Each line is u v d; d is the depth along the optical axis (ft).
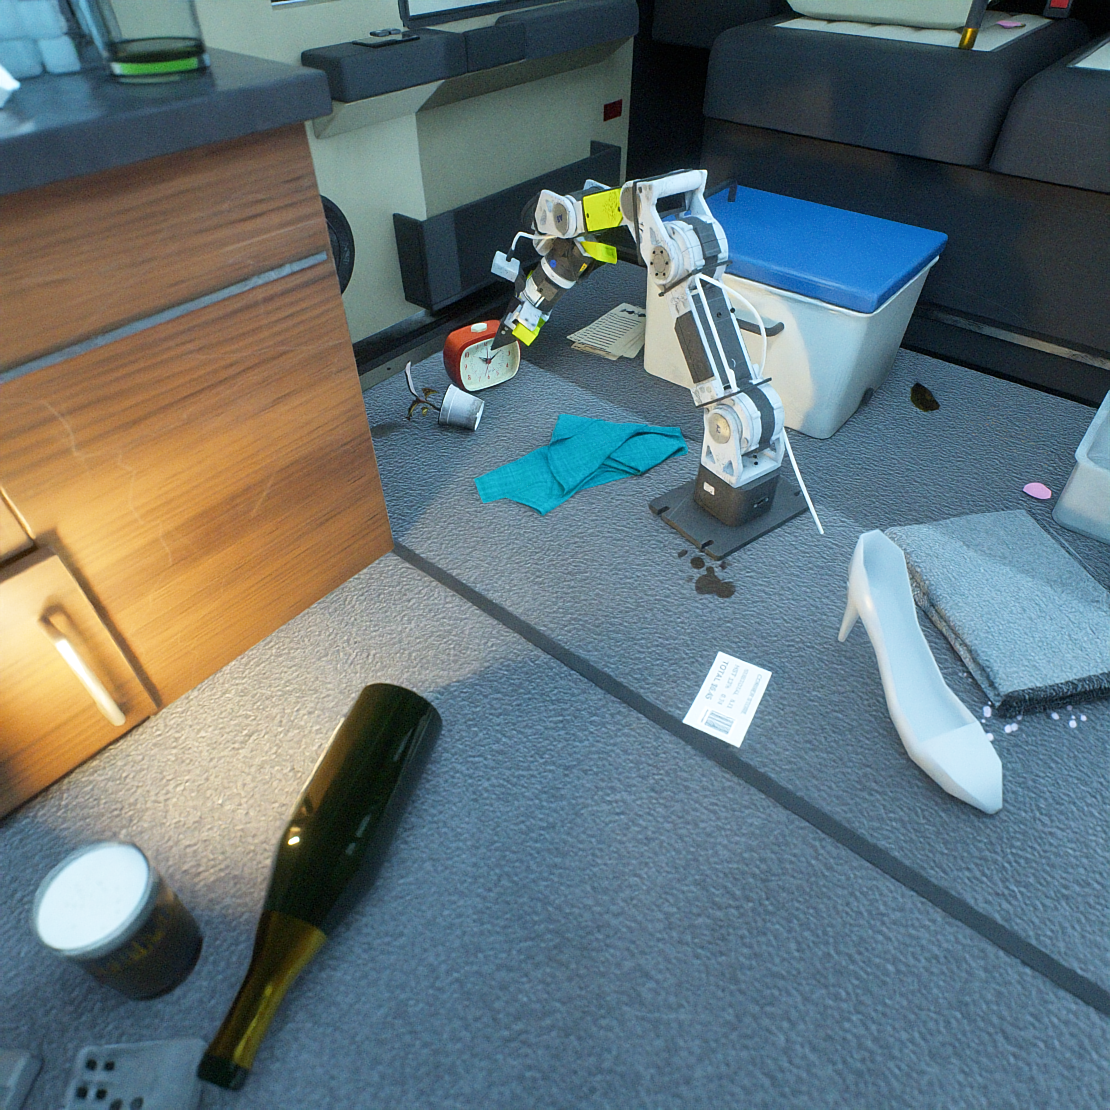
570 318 4.432
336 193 3.551
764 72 3.725
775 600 2.770
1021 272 3.586
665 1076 1.698
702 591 2.801
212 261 1.896
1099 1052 1.730
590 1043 1.745
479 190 4.244
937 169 3.577
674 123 5.410
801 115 3.724
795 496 3.161
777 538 3.018
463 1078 1.696
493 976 1.849
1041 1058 1.722
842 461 3.395
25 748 2.027
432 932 1.925
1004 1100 1.664
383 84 3.185
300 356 2.229
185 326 1.916
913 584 2.761
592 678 2.506
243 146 1.830
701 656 2.579
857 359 3.217
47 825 2.138
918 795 2.199
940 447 3.472
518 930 1.928
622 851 2.079
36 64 1.901
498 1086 1.685
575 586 2.825
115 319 1.777
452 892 1.998
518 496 3.204
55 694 2.025
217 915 1.956
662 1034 1.758
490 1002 1.808
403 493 3.234
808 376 3.352
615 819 2.147
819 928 1.930
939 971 1.855
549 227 3.236
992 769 2.166
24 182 1.471
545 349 4.159
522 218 3.457
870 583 2.450
